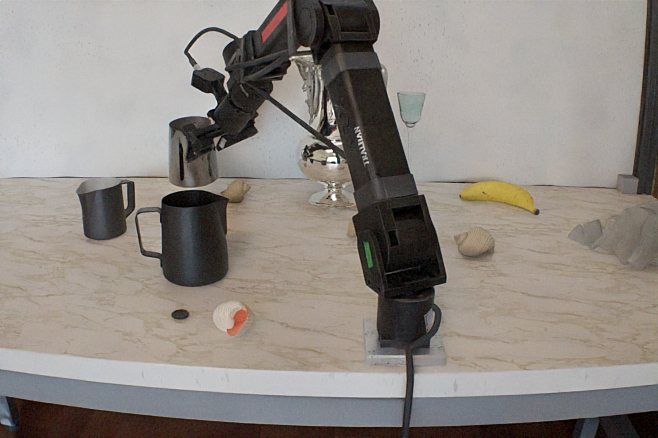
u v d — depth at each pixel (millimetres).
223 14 1199
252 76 835
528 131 1259
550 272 861
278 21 790
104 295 771
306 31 681
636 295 783
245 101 968
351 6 677
